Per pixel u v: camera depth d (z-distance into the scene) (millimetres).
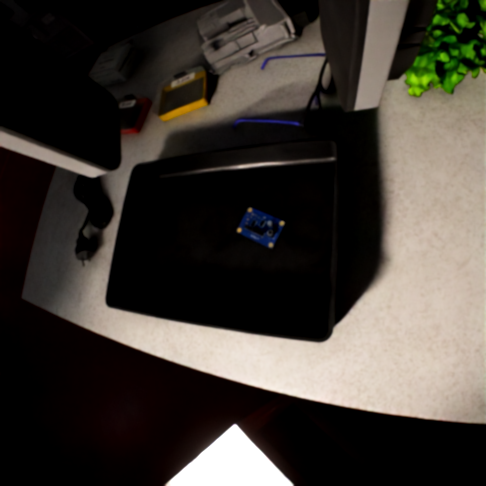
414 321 306
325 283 360
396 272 329
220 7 565
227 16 537
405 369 296
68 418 1471
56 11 1868
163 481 1134
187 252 457
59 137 51
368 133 385
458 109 335
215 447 543
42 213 692
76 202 628
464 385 262
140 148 575
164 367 1285
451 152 330
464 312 283
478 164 311
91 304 525
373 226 354
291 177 415
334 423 846
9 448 1691
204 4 1951
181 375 1239
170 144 539
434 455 761
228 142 482
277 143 388
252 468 501
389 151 366
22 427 1657
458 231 307
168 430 1195
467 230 302
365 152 380
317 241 377
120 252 476
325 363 336
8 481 1633
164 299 453
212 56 521
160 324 448
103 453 1308
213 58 526
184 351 419
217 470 526
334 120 412
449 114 340
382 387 301
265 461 496
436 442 773
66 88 54
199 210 467
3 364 1916
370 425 887
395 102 378
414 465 779
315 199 392
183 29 646
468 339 274
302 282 372
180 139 532
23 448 1611
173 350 427
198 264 443
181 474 554
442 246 312
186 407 1190
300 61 466
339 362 330
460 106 335
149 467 1181
